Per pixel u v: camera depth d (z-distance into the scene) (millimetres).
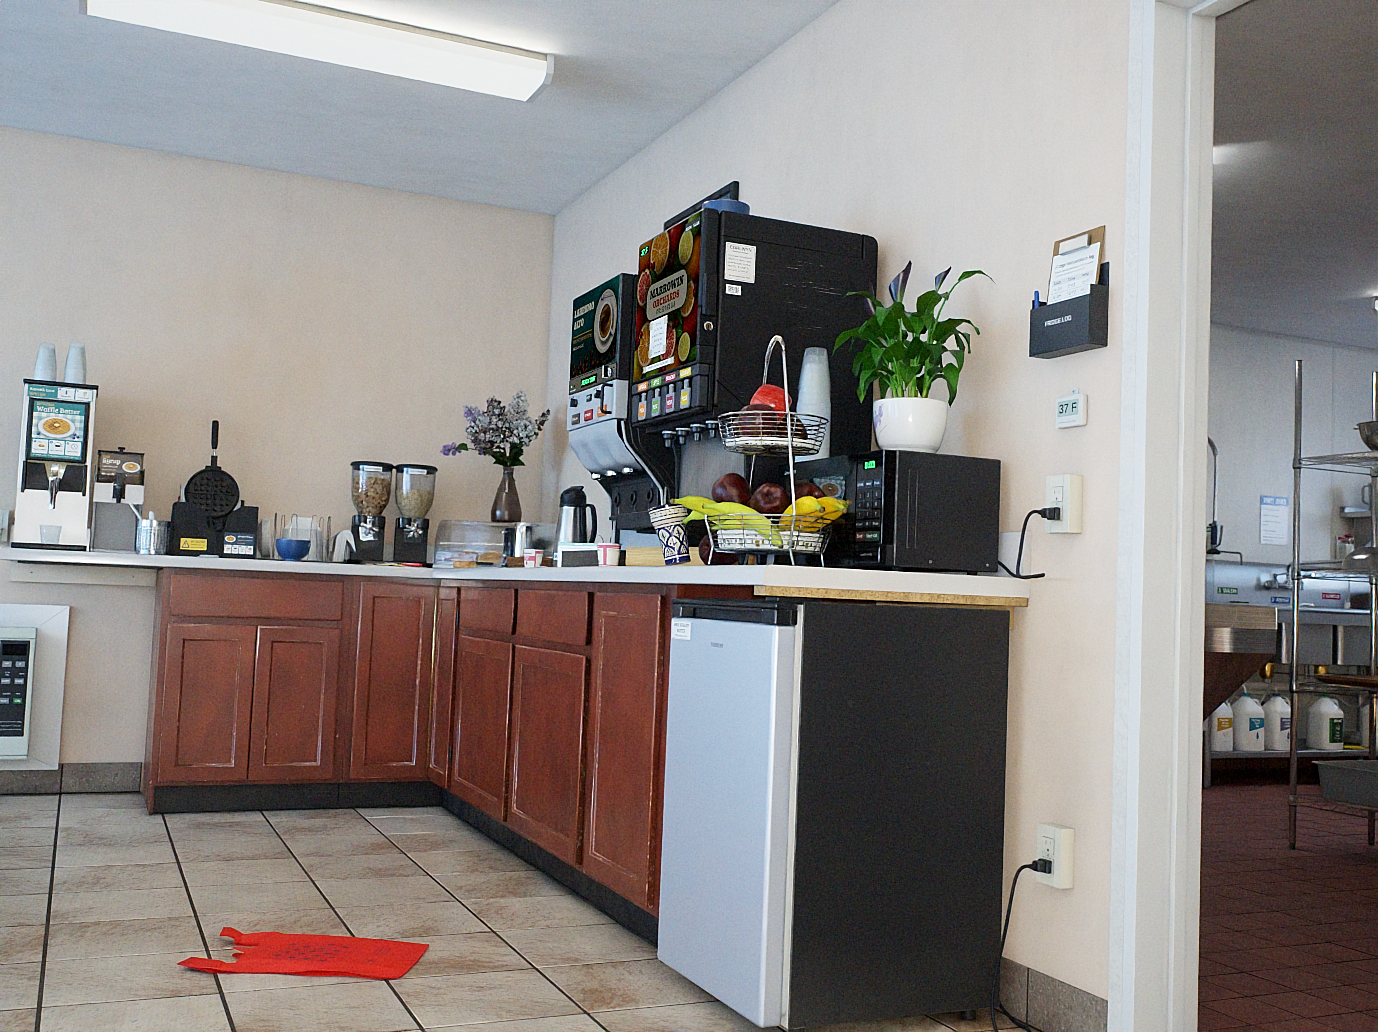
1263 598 7571
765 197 4058
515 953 3102
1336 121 4451
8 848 4031
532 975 2932
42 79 4562
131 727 5164
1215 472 6987
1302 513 7792
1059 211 2801
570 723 3646
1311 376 7866
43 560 4511
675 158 4724
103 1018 2531
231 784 4773
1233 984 3097
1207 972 3191
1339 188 5135
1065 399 2720
